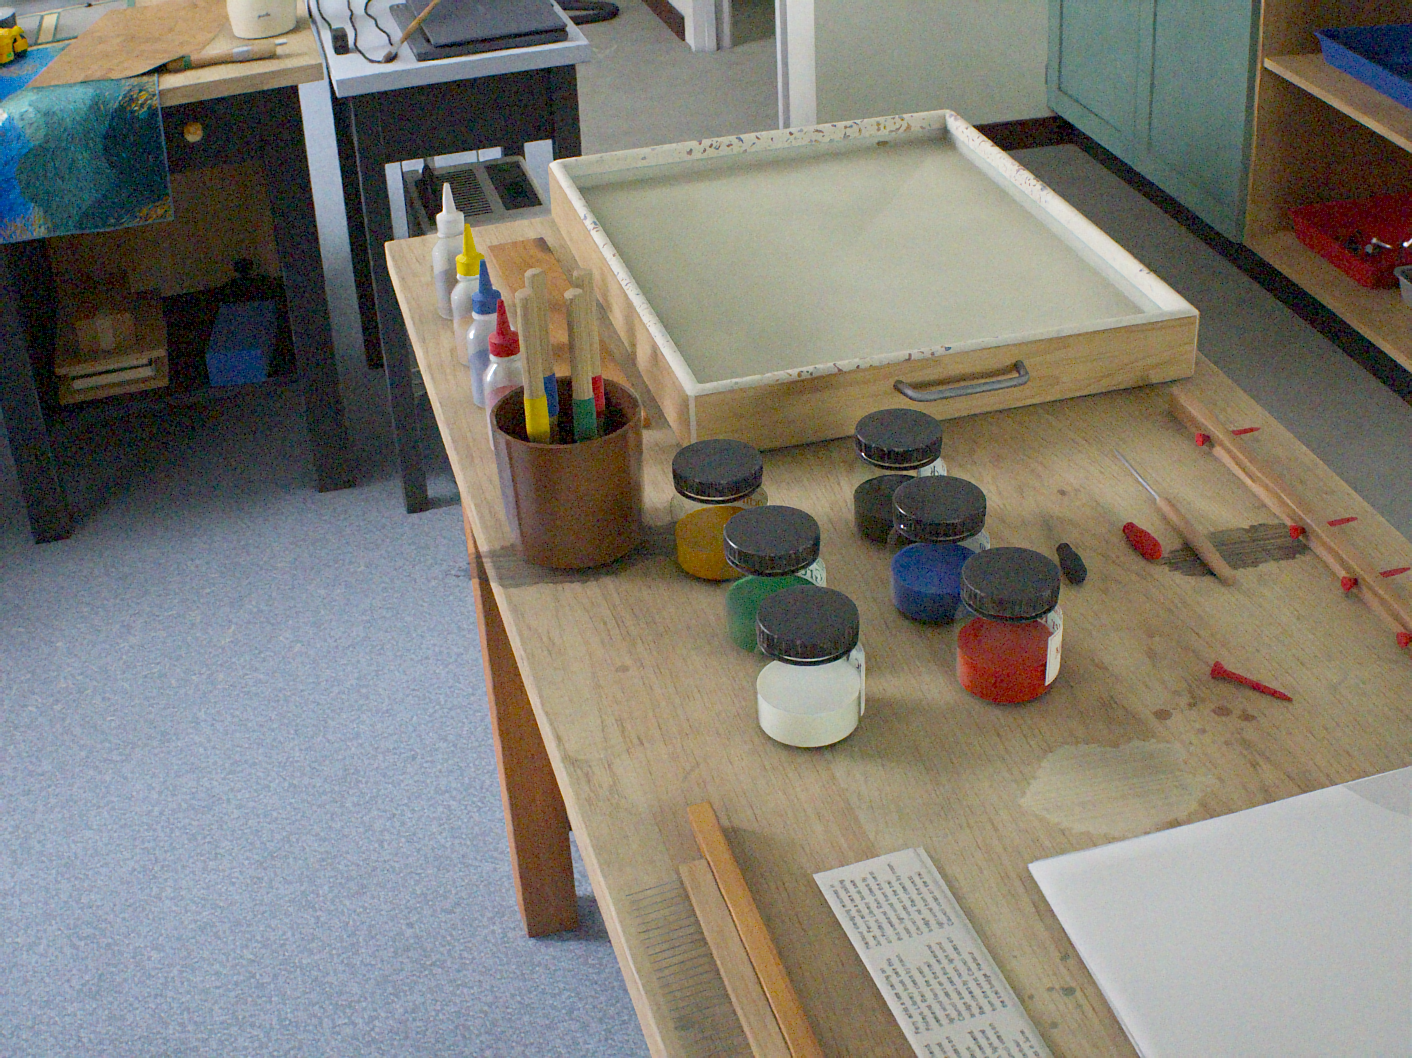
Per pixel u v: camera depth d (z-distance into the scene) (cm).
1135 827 100.8
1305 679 111.5
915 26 412.3
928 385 139.8
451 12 276.1
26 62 281.7
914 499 117.0
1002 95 427.0
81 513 306.4
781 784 105.9
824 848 100.9
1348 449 305.6
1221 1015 87.3
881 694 112.7
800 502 132.6
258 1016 205.4
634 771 107.5
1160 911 94.2
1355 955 90.1
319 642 270.6
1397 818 99.0
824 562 125.7
